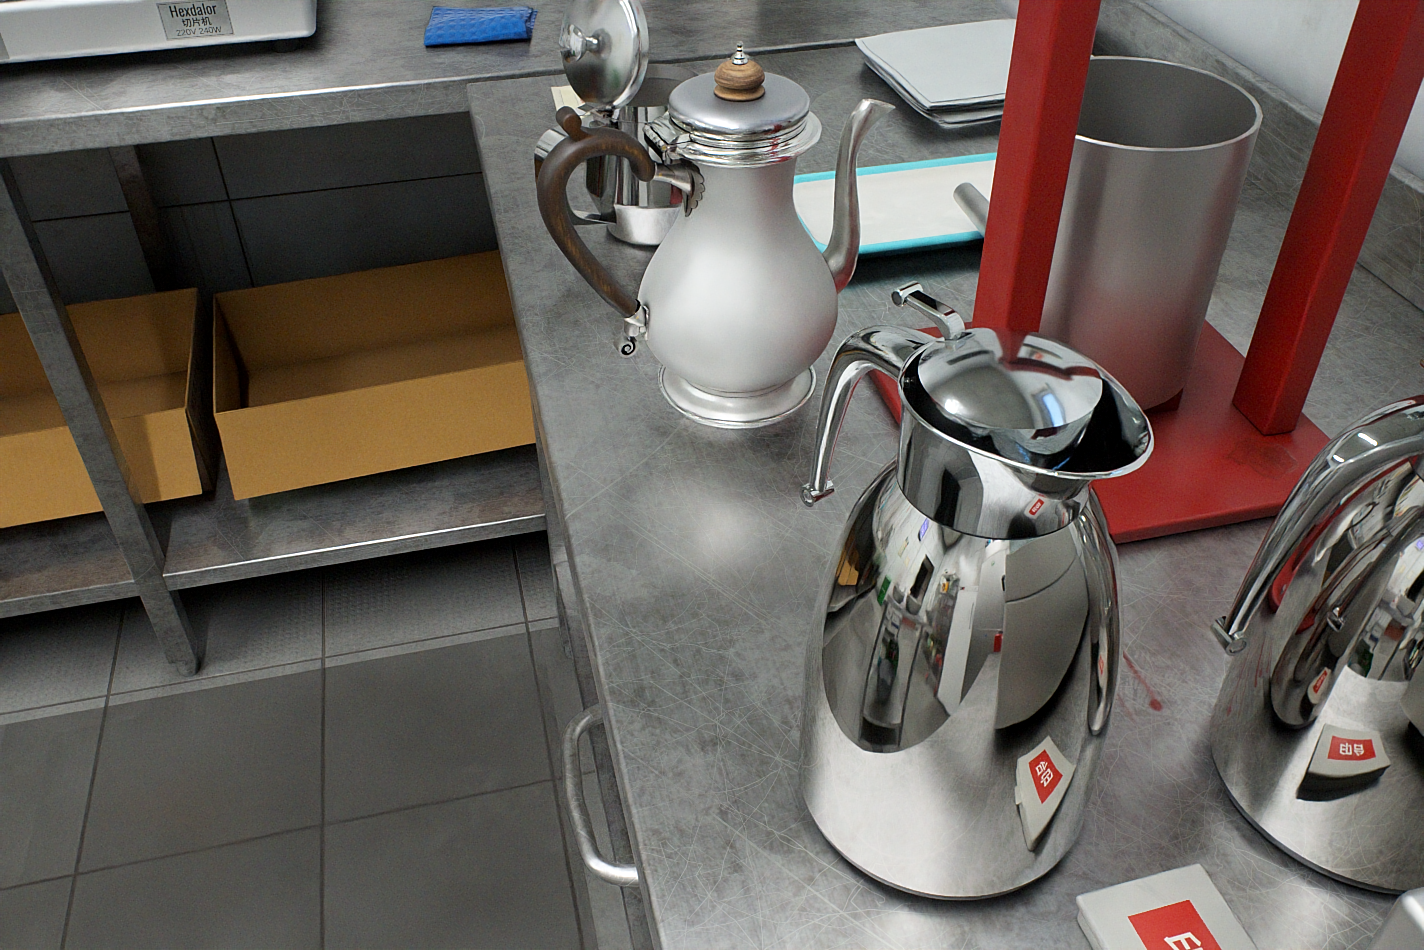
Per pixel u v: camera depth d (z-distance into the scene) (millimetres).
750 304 762
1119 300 725
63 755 1677
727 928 541
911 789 503
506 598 1906
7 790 1633
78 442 1505
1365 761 508
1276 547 476
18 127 1241
